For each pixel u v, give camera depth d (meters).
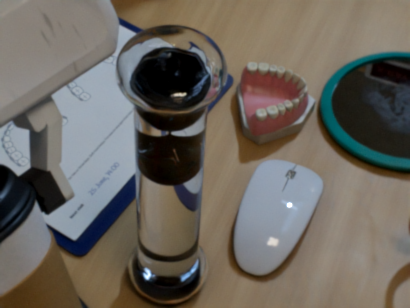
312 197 0.810
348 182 0.842
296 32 0.945
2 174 0.413
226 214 0.822
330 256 0.799
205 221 0.818
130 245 0.804
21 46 0.408
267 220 0.792
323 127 0.877
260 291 0.779
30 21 0.409
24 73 0.409
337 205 0.828
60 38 0.416
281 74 0.869
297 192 0.810
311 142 0.867
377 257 0.798
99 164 0.846
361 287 0.782
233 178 0.844
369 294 0.778
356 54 0.929
